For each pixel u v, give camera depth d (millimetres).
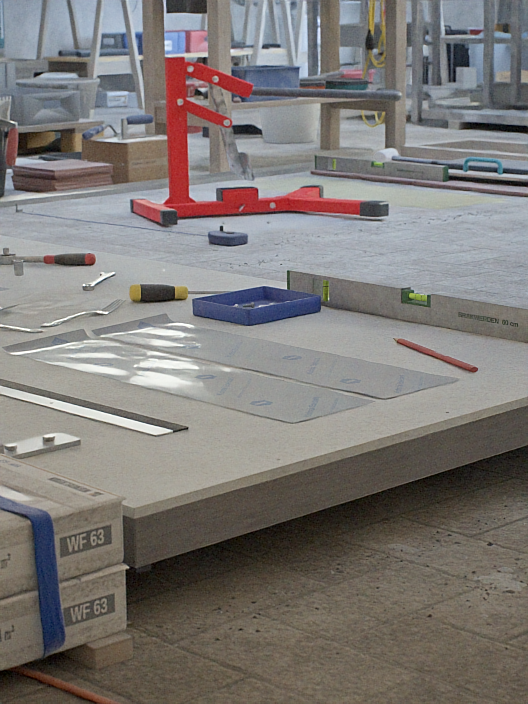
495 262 4166
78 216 5064
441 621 1835
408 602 1892
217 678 1690
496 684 1668
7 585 1640
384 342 2581
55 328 2720
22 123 6532
